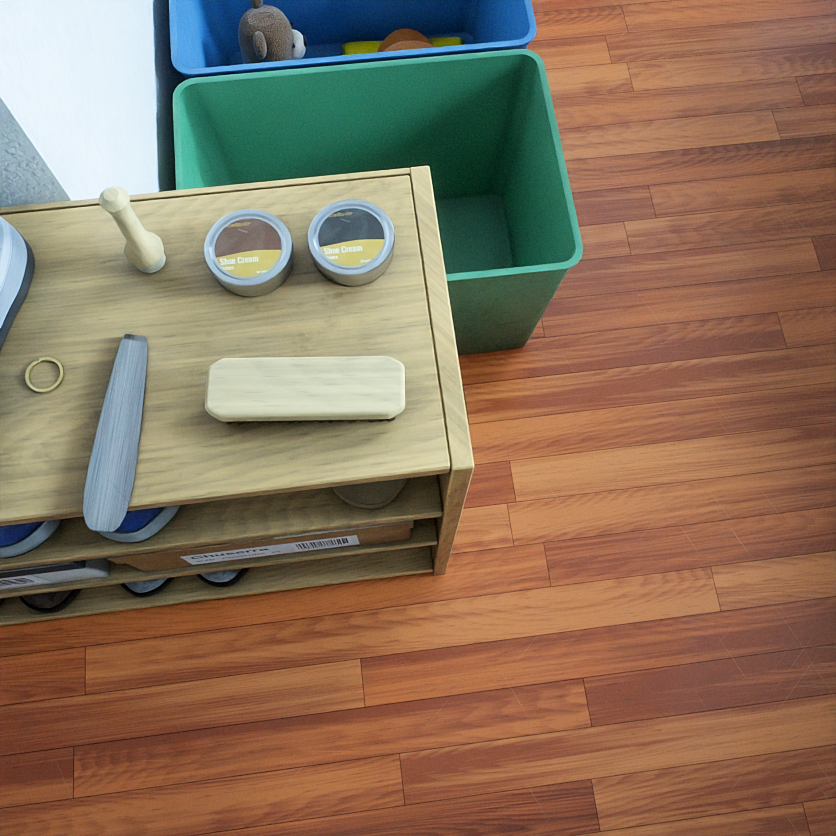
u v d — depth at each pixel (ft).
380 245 2.380
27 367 2.329
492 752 3.988
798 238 4.920
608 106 5.195
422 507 2.825
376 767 3.957
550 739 4.011
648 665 4.129
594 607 4.214
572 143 5.103
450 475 2.339
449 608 4.199
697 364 4.650
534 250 4.331
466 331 4.268
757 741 4.026
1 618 3.983
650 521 4.361
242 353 2.355
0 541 2.614
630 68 5.292
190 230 2.477
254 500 2.821
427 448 2.276
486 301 3.913
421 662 4.113
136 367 2.327
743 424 4.542
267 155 4.393
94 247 2.453
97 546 2.762
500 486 4.406
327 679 4.079
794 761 4.001
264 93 3.991
